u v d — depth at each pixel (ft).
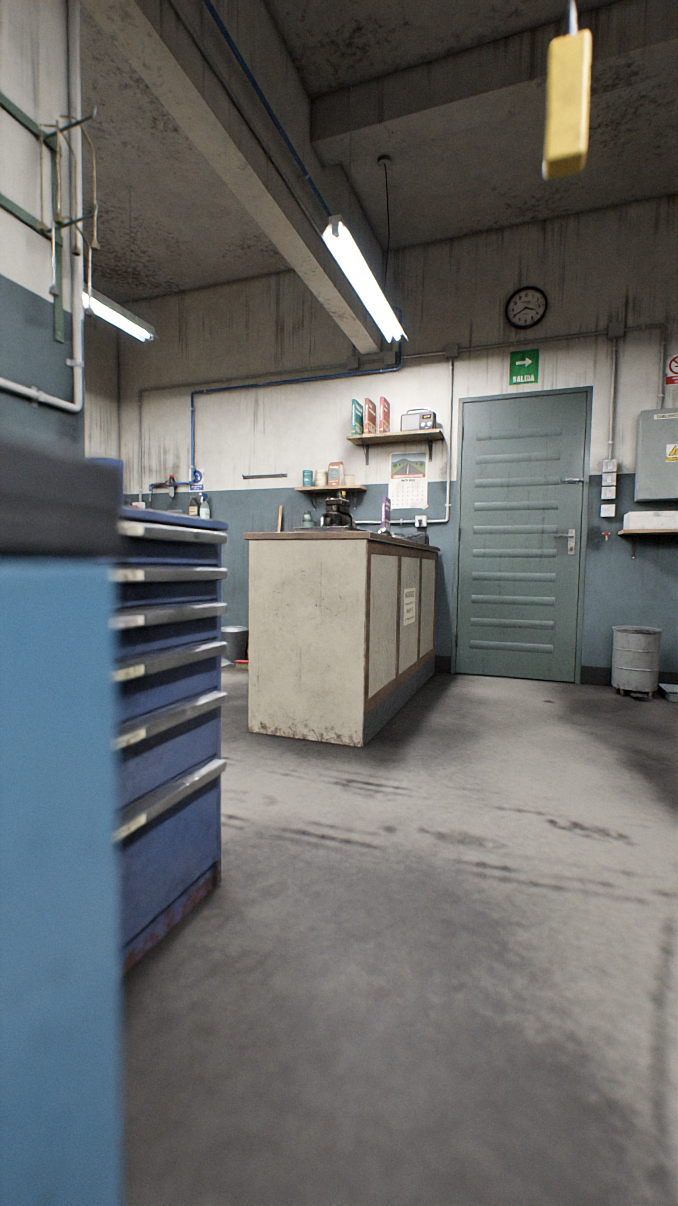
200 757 3.946
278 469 14.455
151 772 3.435
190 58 5.893
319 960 3.486
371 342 12.703
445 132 8.650
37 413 4.253
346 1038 2.912
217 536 3.857
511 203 11.342
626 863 4.698
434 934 3.750
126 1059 2.770
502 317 12.264
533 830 5.268
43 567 0.802
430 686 11.611
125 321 11.001
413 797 5.983
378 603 8.161
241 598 15.071
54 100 4.297
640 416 11.175
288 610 7.921
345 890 4.244
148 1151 2.337
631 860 4.748
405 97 8.336
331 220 7.930
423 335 12.911
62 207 4.404
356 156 9.184
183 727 3.738
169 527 3.350
